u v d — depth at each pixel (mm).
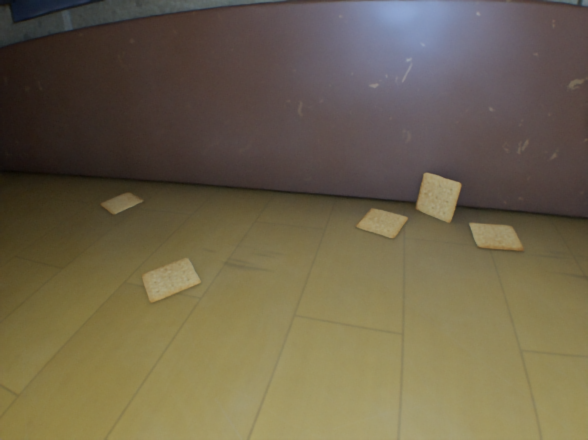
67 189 357
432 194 265
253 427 136
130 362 165
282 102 270
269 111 277
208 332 181
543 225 250
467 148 249
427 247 235
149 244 257
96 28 278
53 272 231
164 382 155
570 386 137
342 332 177
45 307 200
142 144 331
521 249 224
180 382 155
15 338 178
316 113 267
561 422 124
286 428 135
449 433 127
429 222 263
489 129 237
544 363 150
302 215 282
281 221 276
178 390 151
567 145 226
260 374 158
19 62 320
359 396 145
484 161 250
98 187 355
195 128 305
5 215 312
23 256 249
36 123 357
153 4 274
